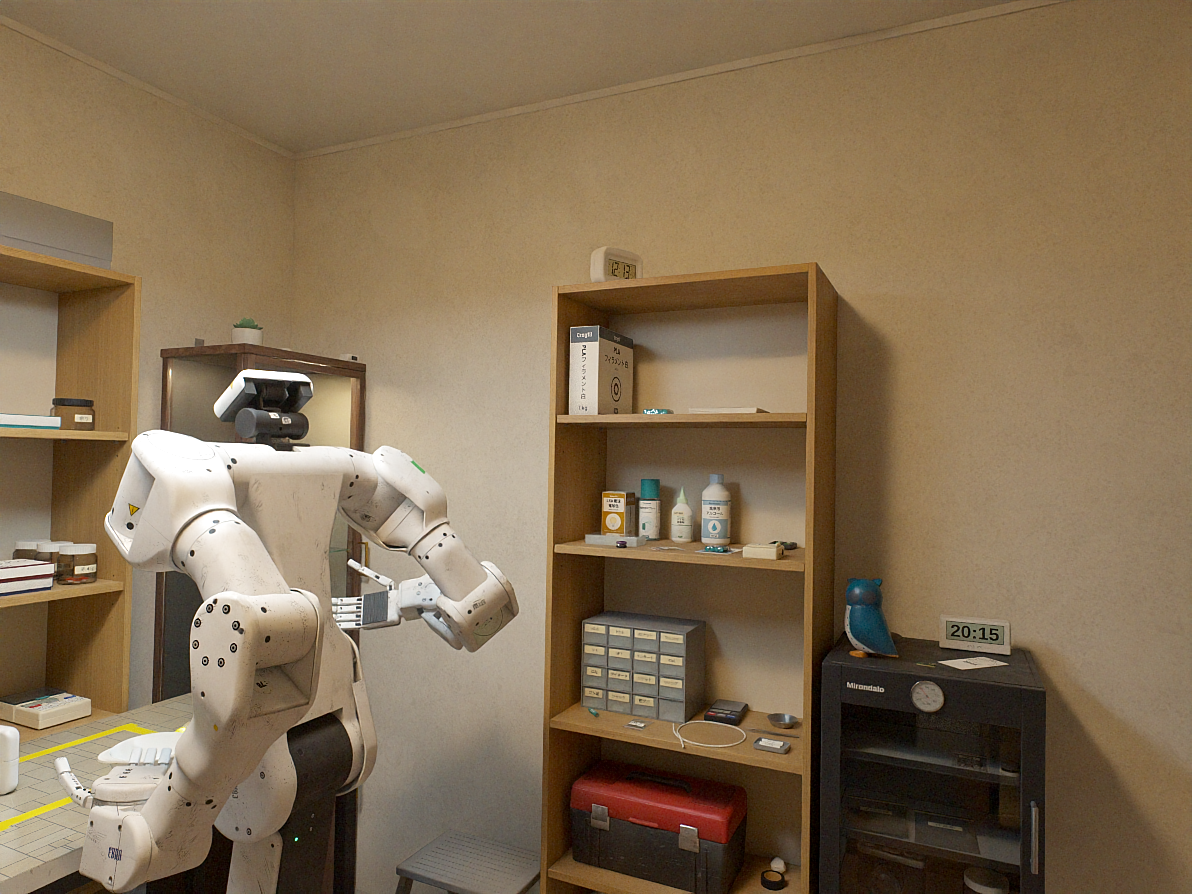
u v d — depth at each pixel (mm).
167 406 2127
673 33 1796
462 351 2251
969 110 1688
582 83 2043
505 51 1889
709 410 1655
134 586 2072
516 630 2146
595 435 1969
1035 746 1301
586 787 1779
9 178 1792
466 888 1776
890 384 1742
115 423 1775
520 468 2155
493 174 2222
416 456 2313
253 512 1134
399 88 2089
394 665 2327
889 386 1743
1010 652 1530
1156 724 1513
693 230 1955
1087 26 1596
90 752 1468
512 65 1956
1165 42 1538
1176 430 1512
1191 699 1490
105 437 1704
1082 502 1577
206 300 2264
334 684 1225
